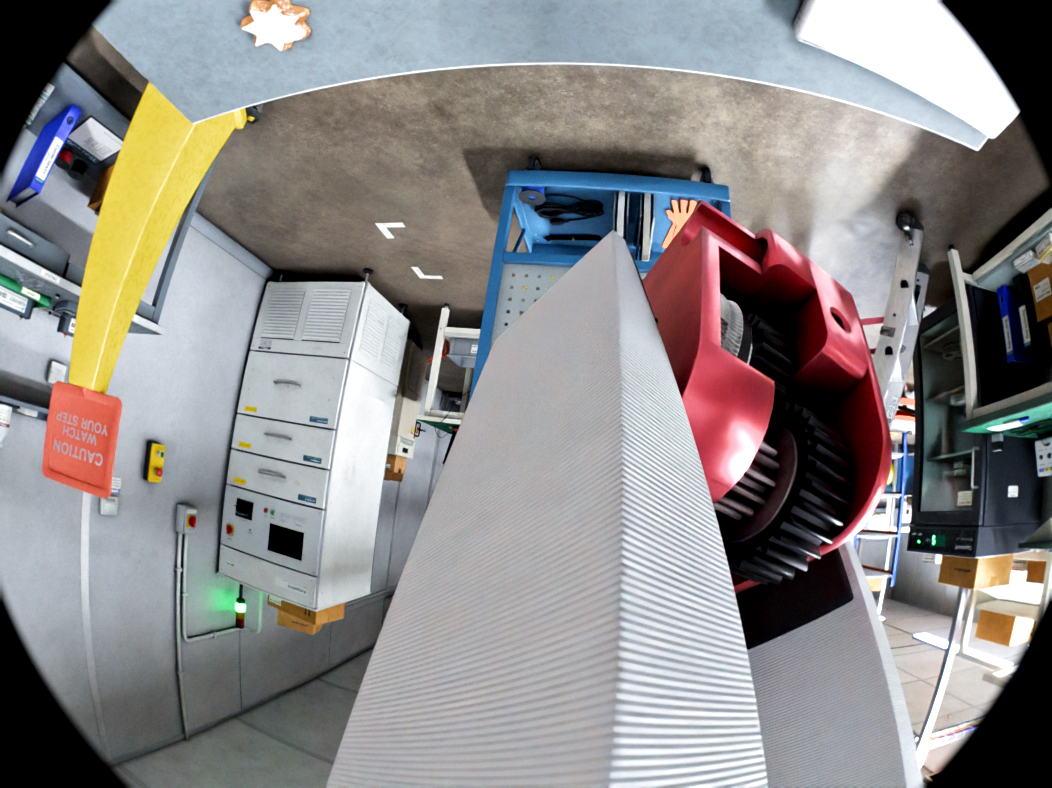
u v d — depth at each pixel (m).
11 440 1.130
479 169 1.724
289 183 1.872
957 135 0.251
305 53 0.308
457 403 6.471
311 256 2.639
